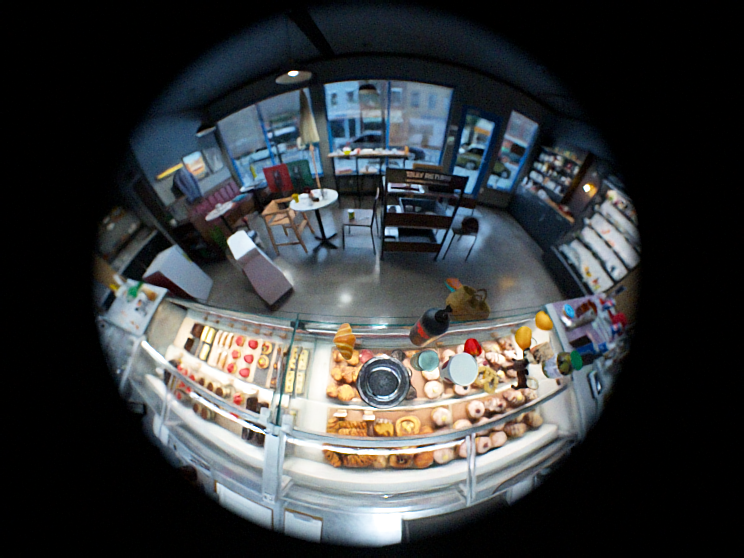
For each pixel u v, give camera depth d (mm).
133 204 982
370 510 169
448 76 1220
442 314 335
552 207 1848
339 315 1501
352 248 2132
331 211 2859
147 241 1370
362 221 1777
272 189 2751
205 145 1646
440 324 349
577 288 1165
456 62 938
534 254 2032
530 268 1813
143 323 454
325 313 1515
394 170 1096
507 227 2576
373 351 742
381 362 456
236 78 888
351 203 3053
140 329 420
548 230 1878
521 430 312
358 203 3044
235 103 1410
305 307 1559
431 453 363
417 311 1504
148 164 736
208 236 1709
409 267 1884
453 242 2196
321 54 964
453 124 1887
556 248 1570
